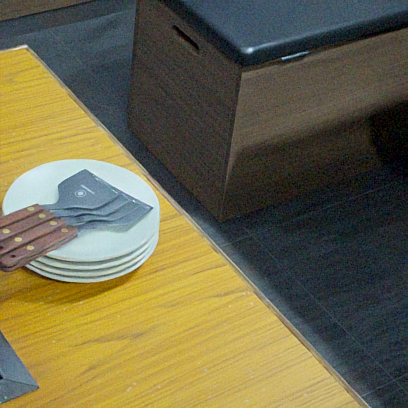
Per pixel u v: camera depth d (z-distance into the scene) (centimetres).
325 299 214.3
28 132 128.4
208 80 215.9
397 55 229.2
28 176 114.8
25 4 282.7
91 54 274.3
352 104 230.3
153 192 114.7
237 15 210.6
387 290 218.2
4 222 106.5
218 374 102.3
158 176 238.9
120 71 269.7
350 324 209.7
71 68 268.4
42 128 129.3
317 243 227.1
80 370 100.9
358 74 225.5
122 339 104.5
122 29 285.3
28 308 106.3
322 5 217.2
